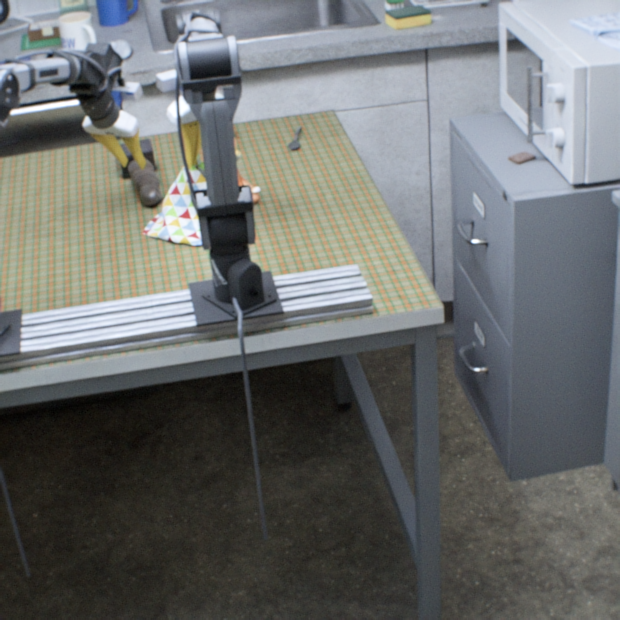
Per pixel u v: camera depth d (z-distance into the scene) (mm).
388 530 2739
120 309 2028
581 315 2659
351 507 2817
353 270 2081
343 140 2639
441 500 2815
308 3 3256
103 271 2207
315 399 3198
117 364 1963
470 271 2924
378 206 2353
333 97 2935
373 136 3004
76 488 2941
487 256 2755
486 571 2599
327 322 2003
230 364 2013
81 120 2805
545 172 2598
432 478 2205
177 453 3038
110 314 2012
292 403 3189
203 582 2632
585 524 2701
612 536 2659
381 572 2623
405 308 2023
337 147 2609
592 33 2500
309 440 3048
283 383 3271
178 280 2158
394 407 3143
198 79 1782
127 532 2790
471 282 2942
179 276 2170
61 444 3100
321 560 2669
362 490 2867
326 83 2915
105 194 2490
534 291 2606
